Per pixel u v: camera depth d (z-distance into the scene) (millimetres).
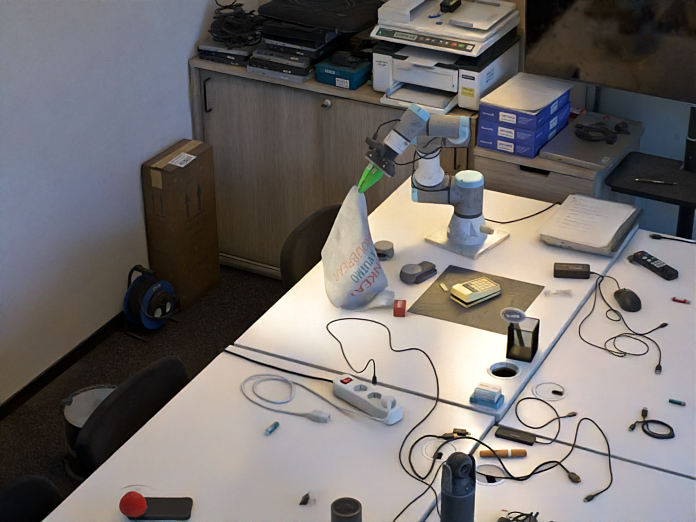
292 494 3645
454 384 4038
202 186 5762
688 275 4573
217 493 3651
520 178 5171
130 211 5645
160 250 5757
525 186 5176
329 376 4091
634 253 4647
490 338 4237
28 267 5173
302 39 5470
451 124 4244
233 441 3836
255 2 6094
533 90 5221
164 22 5557
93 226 5456
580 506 3620
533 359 4141
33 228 5148
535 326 4099
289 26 5441
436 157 4549
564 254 4657
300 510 3591
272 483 3683
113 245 5597
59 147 5172
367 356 4162
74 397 4959
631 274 4581
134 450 3806
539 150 5153
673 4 4821
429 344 4213
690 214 5239
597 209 4822
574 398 4007
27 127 4995
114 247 5606
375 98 5400
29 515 3600
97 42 5226
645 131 5488
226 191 5980
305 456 3777
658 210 5583
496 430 3875
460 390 4012
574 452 3809
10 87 4872
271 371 4115
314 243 4724
